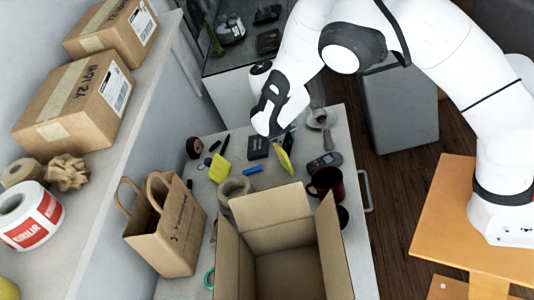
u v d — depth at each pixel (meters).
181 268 1.085
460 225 0.978
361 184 2.302
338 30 0.661
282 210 0.973
